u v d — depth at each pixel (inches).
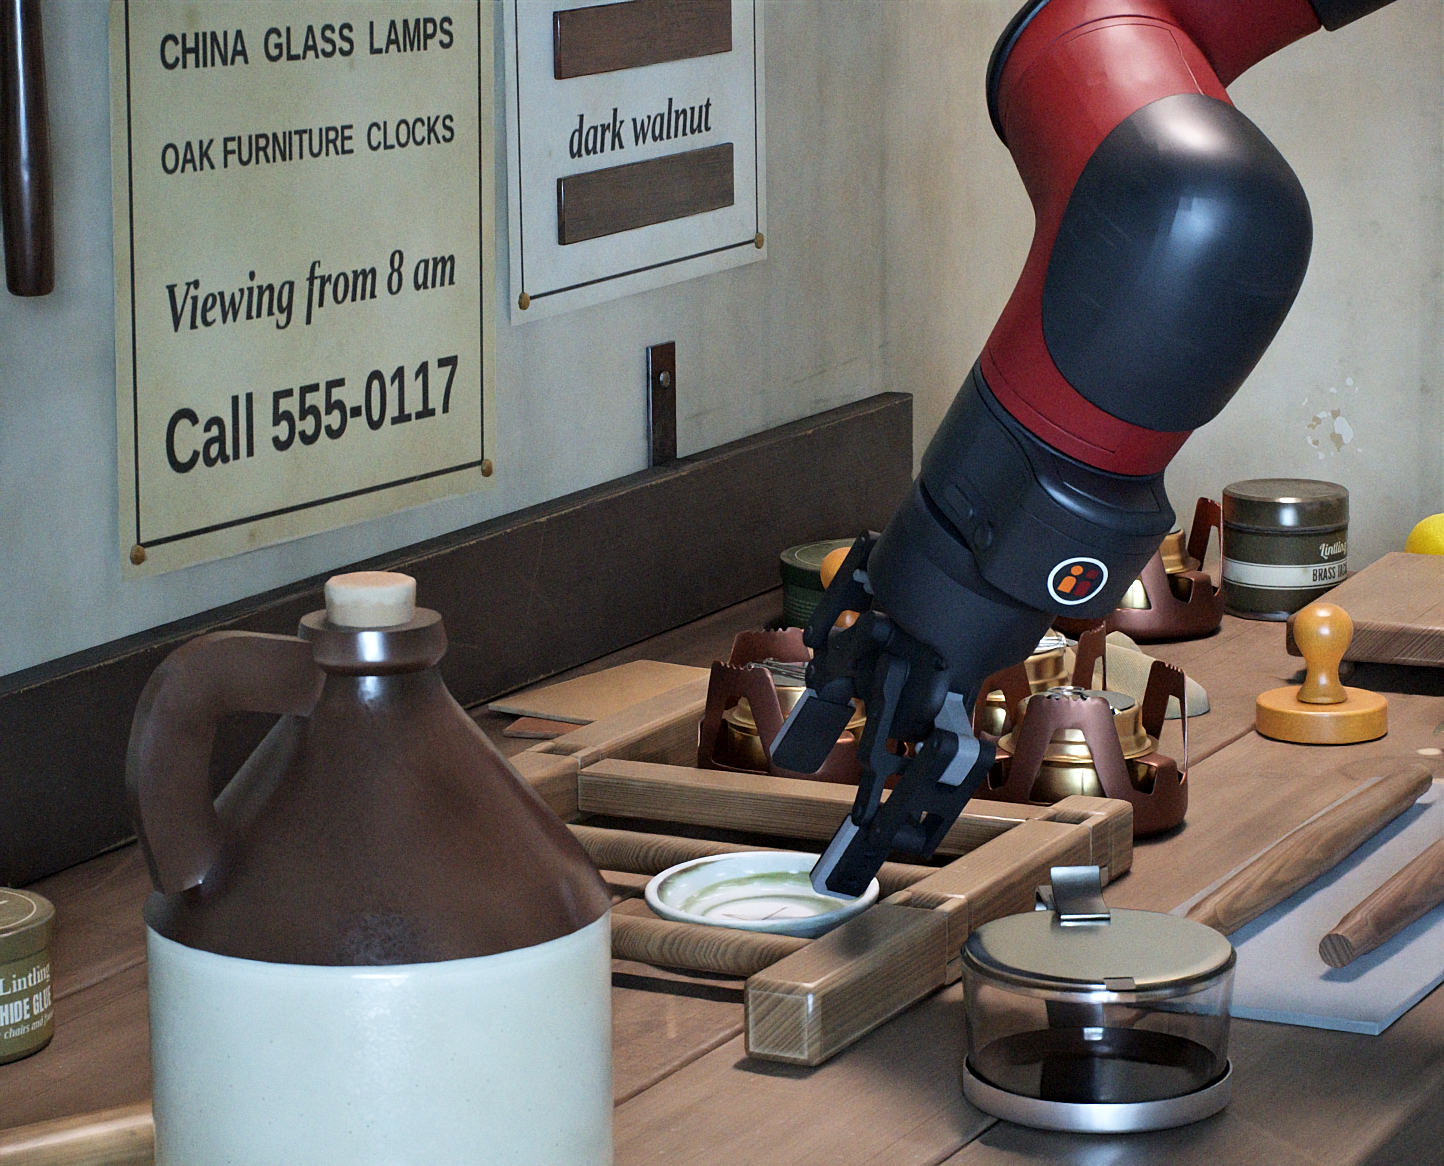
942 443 63.75
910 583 64.27
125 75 74.92
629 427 93.08
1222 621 94.20
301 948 48.03
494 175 86.67
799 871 70.40
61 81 73.53
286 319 80.18
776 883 70.38
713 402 96.58
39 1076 62.54
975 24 107.90
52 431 74.12
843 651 67.04
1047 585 62.38
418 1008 48.10
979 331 109.69
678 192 93.46
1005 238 110.71
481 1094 48.56
